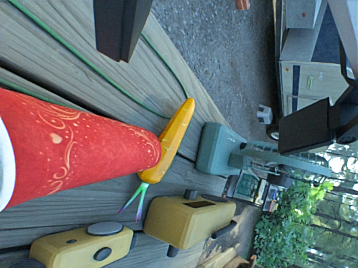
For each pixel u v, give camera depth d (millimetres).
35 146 79
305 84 2208
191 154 292
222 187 454
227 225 306
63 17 118
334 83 2052
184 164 281
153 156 164
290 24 1905
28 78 119
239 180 1992
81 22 127
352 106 88
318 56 1900
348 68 1828
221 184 443
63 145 90
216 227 282
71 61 127
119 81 160
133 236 187
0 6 95
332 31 1960
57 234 139
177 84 226
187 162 287
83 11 126
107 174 124
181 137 215
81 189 153
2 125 68
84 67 135
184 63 228
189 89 249
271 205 1876
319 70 1937
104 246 151
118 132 127
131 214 209
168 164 207
